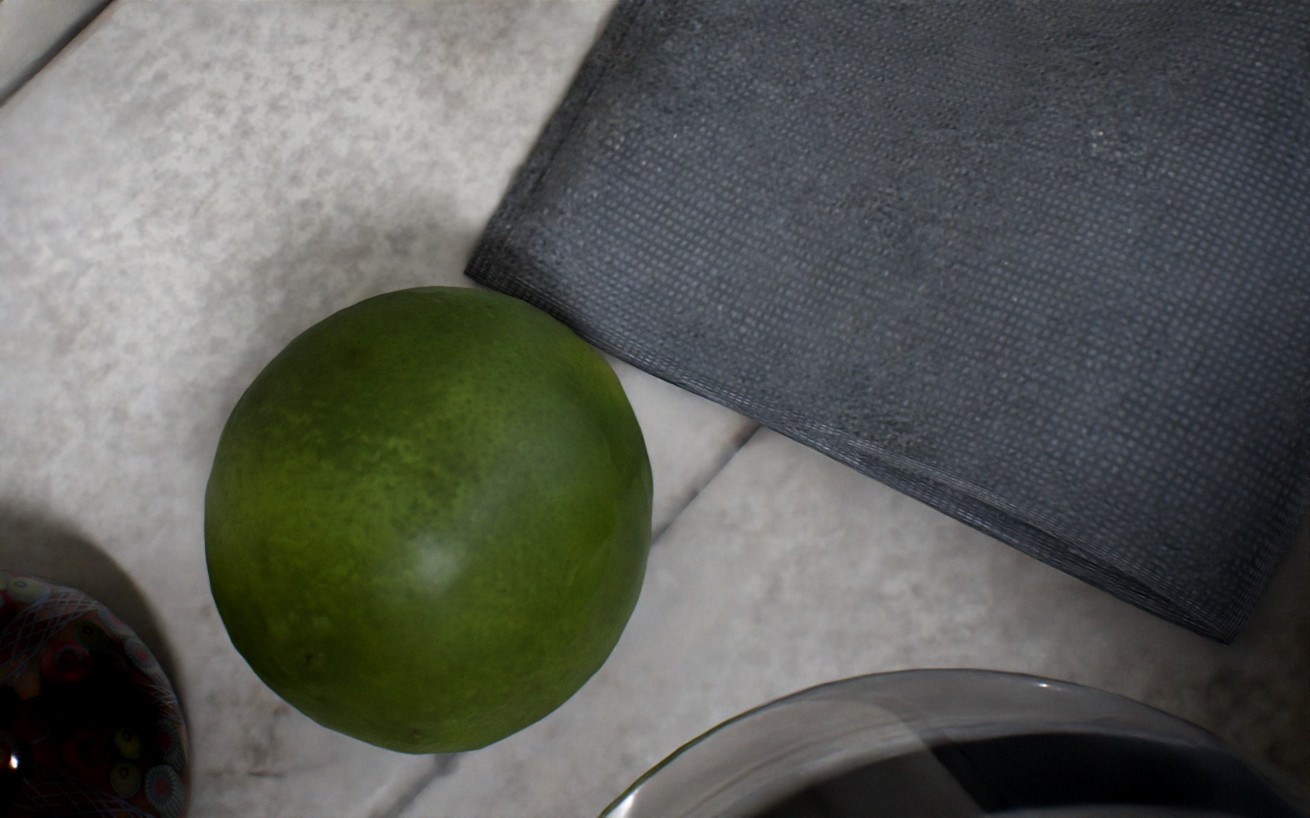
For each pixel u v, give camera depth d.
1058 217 0.397
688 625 0.409
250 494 0.365
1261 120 0.393
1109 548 0.382
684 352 0.424
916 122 0.422
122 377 0.452
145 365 0.452
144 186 0.468
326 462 0.358
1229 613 0.382
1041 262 0.395
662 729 0.402
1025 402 0.389
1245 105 0.395
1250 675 0.385
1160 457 0.383
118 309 0.459
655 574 0.413
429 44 0.467
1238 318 0.387
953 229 0.406
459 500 0.354
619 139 0.443
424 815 0.406
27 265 0.467
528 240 0.440
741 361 0.419
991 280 0.398
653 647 0.408
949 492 0.407
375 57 0.468
